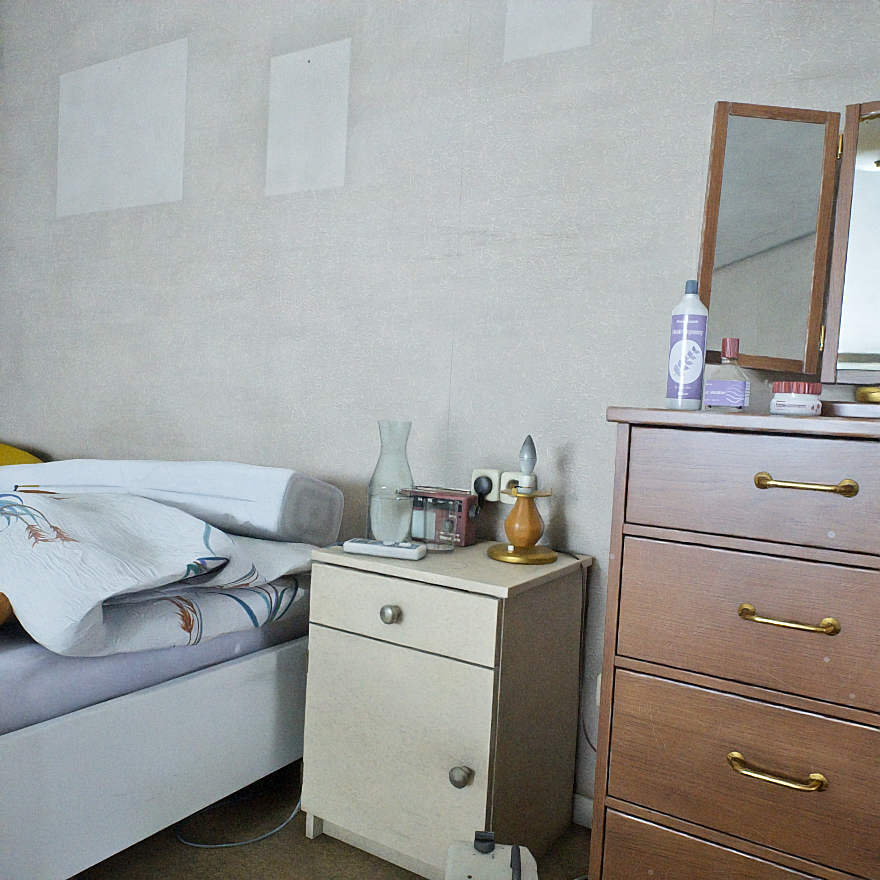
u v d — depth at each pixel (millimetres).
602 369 1588
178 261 2265
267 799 1655
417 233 1823
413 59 1822
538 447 1666
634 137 1546
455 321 1771
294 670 1561
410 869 1429
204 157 2200
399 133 1846
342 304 1944
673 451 1051
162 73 2290
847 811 946
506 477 1661
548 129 1644
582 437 1613
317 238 1984
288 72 2028
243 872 1399
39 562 1182
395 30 1847
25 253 2678
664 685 1062
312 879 1390
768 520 989
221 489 1621
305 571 1509
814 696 963
